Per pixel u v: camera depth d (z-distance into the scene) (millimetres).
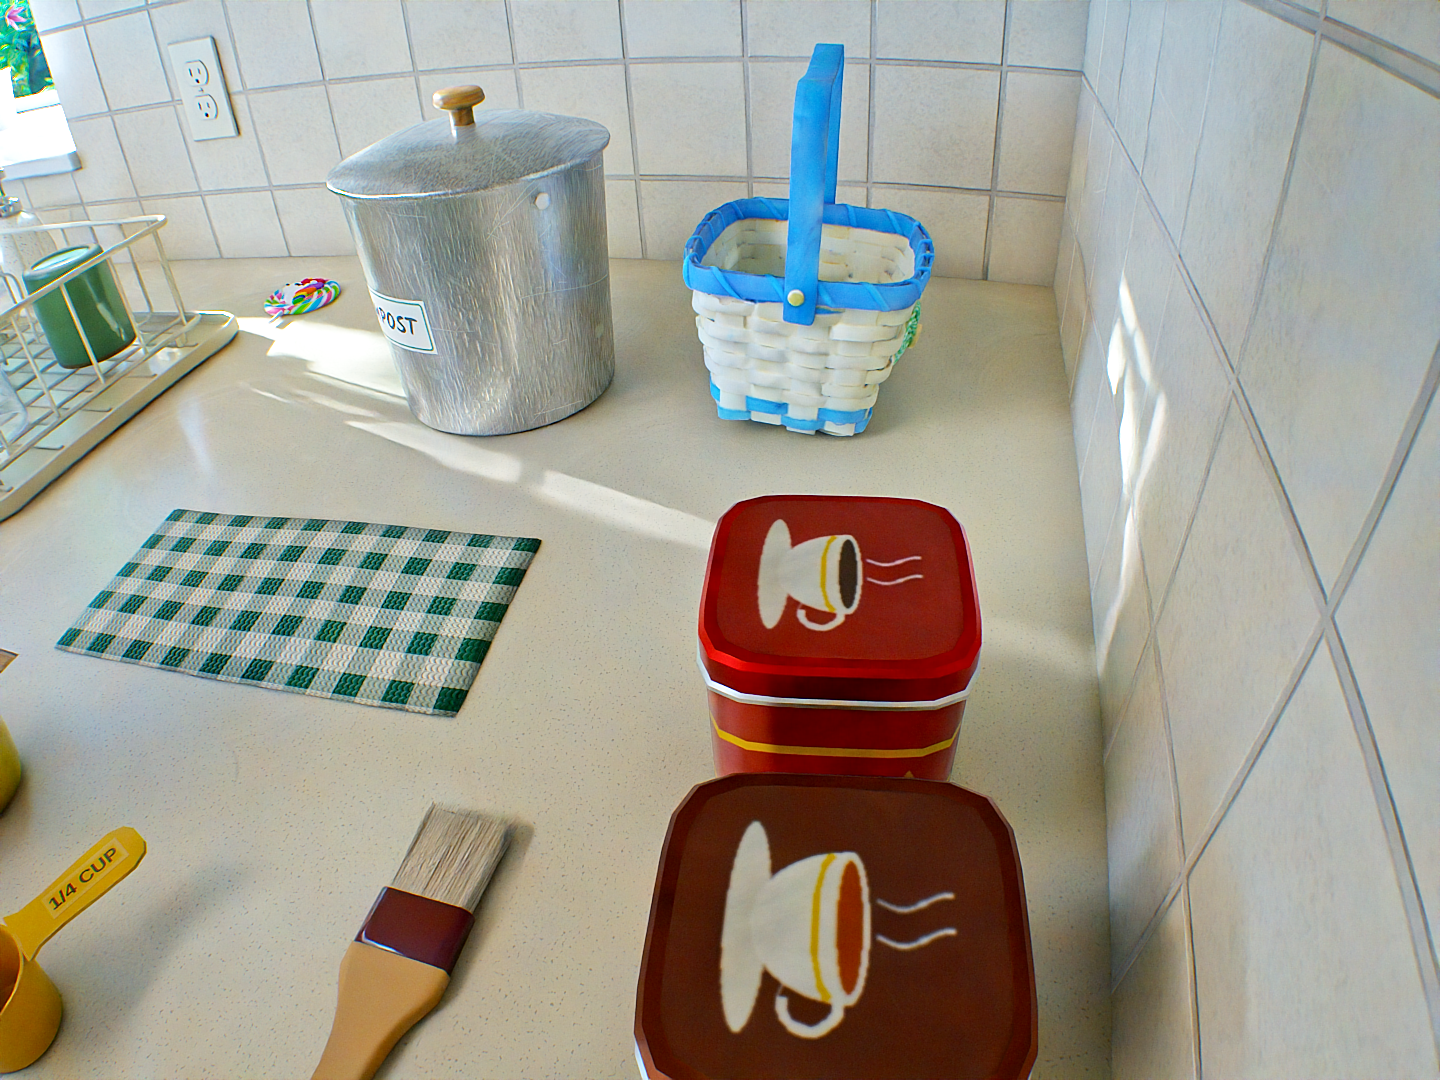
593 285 608
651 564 513
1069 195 724
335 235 944
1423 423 147
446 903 337
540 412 625
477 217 520
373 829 378
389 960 319
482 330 571
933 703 280
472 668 449
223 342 784
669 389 670
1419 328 150
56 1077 281
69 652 471
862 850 226
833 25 701
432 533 539
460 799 391
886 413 631
